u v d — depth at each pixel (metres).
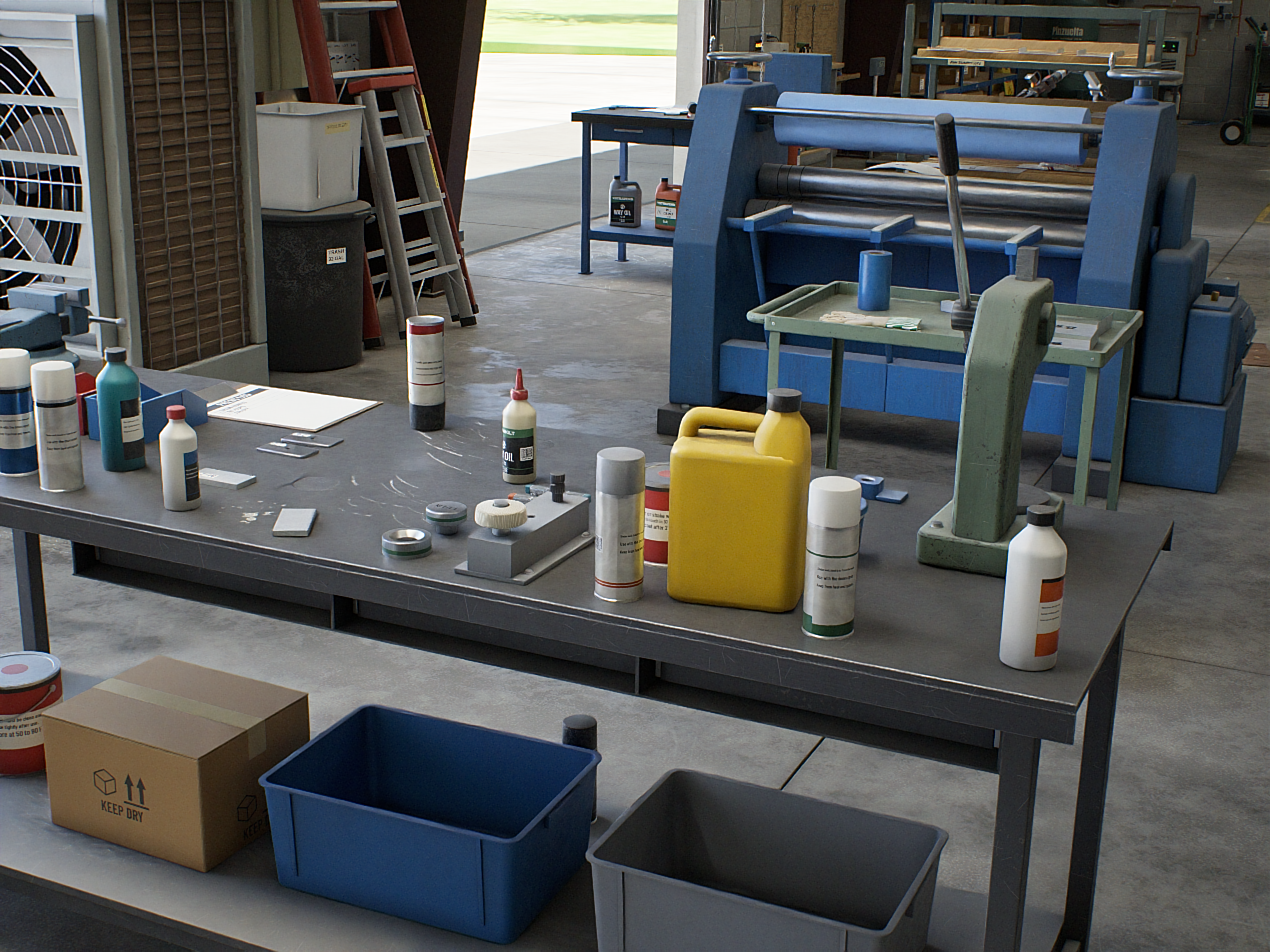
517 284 9.163
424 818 3.058
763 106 6.134
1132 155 5.547
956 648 2.081
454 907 2.690
